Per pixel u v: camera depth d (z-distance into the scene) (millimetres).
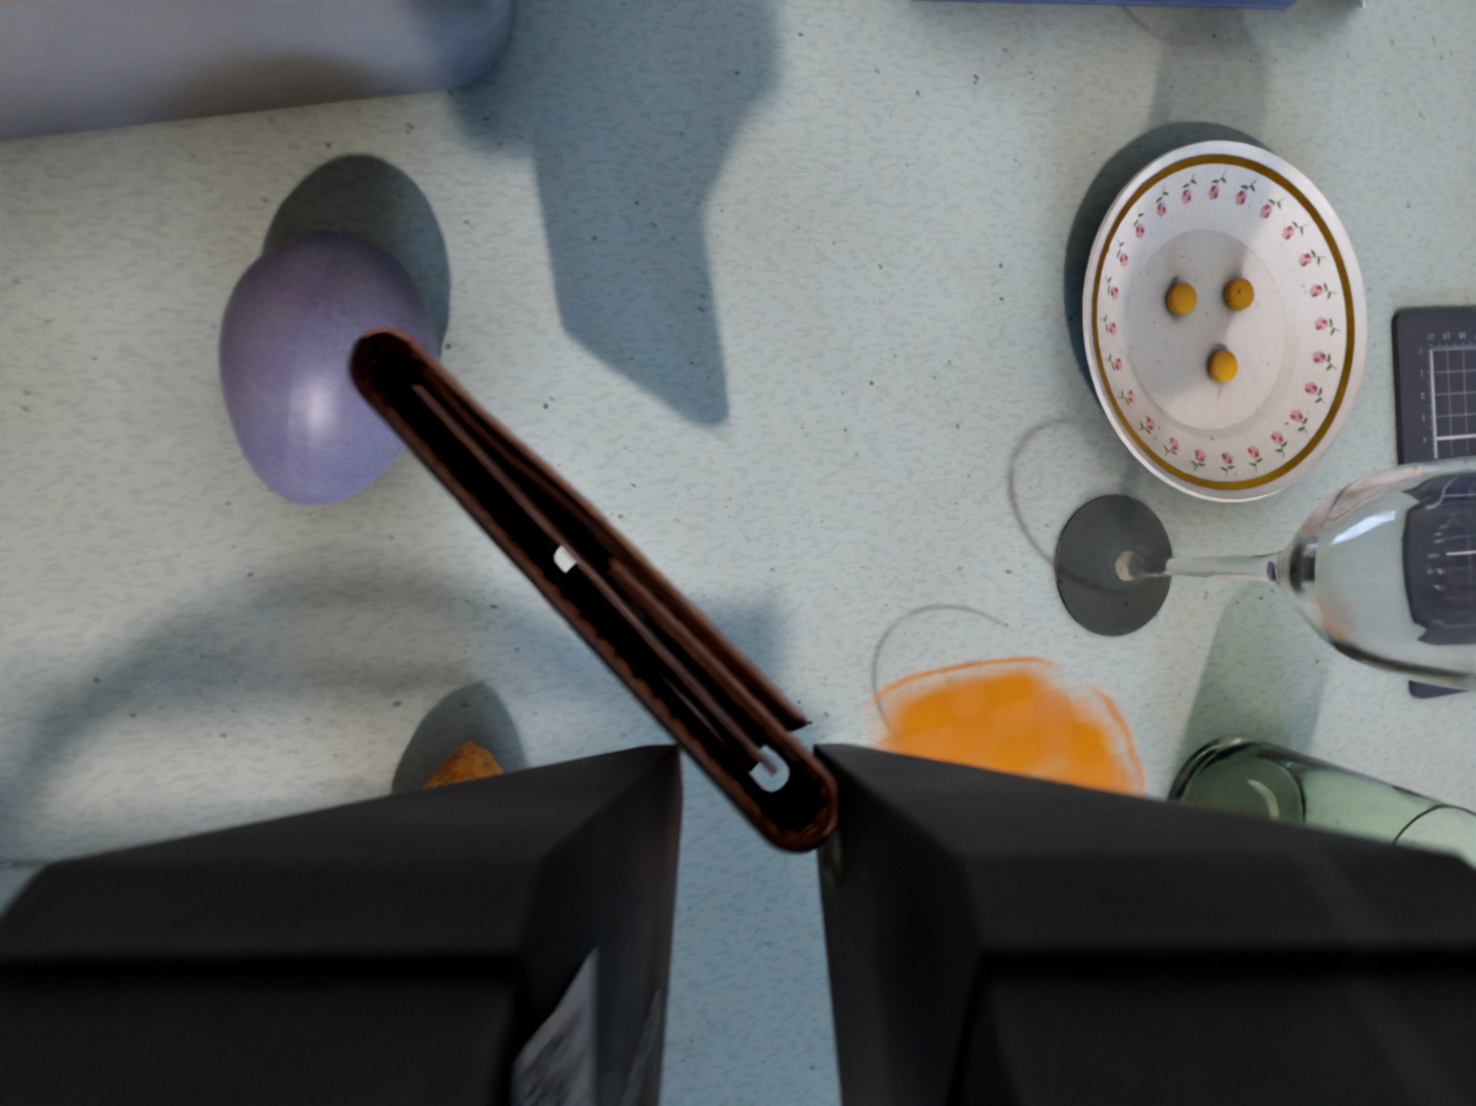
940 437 337
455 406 106
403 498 287
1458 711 408
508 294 294
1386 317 391
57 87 231
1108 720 359
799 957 327
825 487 325
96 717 266
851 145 324
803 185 320
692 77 308
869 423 329
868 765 90
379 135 283
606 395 303
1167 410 357
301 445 235
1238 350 365
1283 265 366
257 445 236
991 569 344
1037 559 349
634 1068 74
